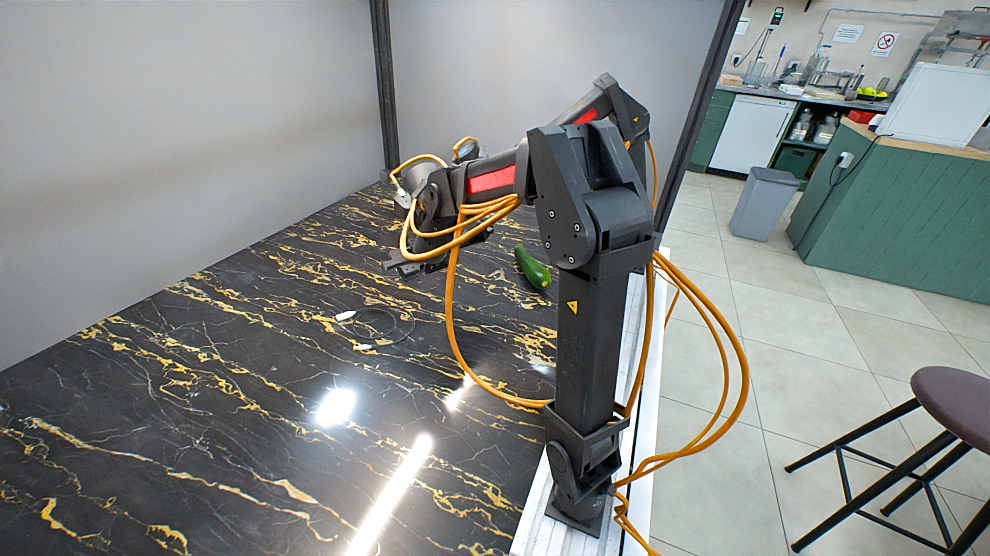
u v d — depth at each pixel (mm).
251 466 545
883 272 2653
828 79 4038
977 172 2227
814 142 3913
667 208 1132
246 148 923
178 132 782
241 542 470
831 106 4133
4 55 554
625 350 738
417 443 593
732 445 1530
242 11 832
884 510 1344
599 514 485
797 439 1577
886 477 1037
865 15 3711
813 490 1405
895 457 1544
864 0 3663
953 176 2272
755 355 1968
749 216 2976
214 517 489
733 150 4100
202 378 658
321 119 1105
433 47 1187
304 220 1135
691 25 932
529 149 320
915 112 2224
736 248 2920
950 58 3661
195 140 815
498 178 398
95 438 559
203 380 655
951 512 1379
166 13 712
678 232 3066
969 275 2492
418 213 581
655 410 682
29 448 541
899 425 1676
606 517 495
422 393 669
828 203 2686
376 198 1298
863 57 3863
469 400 665
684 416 1626
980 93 2096
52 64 599
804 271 2715
